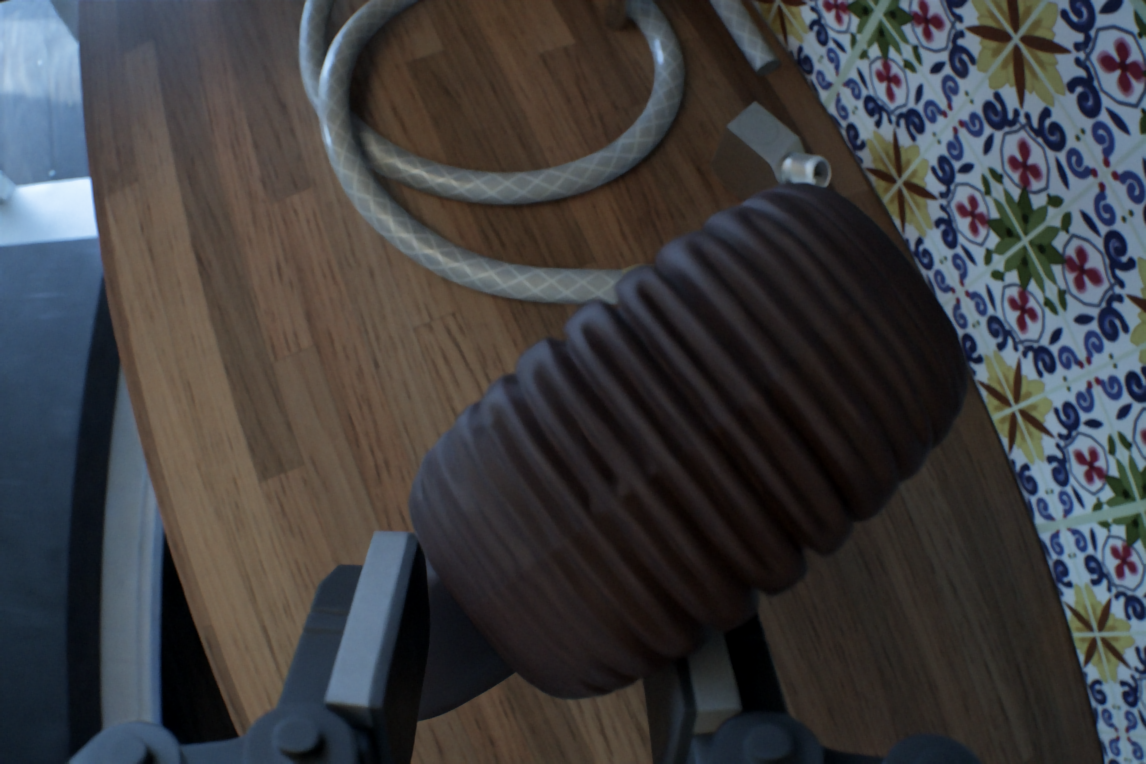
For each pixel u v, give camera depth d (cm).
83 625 91.9
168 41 39.7
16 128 141.2
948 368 8.7
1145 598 26.6
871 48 33.1
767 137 34.1
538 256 36.8
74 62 145.5
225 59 39.3
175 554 32.9
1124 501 27.0
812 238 8.4
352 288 36.1
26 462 92.2
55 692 84.9
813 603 33.3
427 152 38.0
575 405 7.9
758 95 39.5
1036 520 34.0
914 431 8.0
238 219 36.9
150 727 7.4
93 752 6.9
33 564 88.9
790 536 7.7
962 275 33.9
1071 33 21.1
